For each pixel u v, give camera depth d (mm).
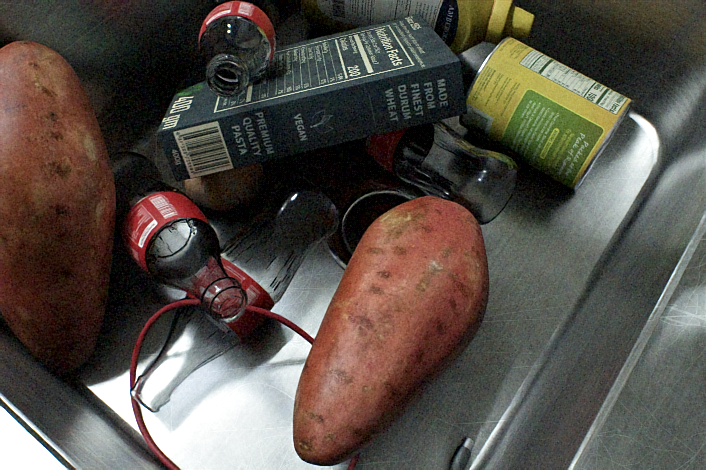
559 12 508
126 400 403
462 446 386
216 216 471
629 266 366
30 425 230
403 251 368
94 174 355
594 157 431
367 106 391
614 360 263
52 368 392
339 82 394
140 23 443
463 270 370
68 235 351
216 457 387
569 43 521
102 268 381
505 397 409
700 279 261
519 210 478
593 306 393
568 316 435
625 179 494
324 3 523
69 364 390
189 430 395
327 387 321
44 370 382
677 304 255
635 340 253
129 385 408
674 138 493
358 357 326
